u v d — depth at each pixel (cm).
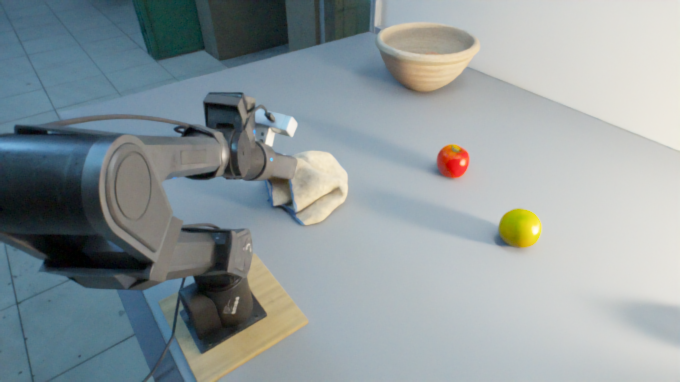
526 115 106.3
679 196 81.1
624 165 89.2
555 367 54.2
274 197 78.7
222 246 46.6
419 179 85.6
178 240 36.1
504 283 64.8
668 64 88.8
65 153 22.4
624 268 67.1
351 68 129.9
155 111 108.6
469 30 124.9
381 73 126.8
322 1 201.5
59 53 347.1
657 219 76.0
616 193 81.8
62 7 451.4
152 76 310.3
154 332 58.7
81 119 30.2
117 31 389.5
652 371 53.8
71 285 160.1
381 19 153.2
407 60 103.4
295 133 99.8
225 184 84.5
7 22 411.6
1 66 326.0
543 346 56.5
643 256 69.1
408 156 92.1
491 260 68.5
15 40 371.6
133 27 398.5
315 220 74.5
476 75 125.5
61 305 153.0
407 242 71.7
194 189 83.3
